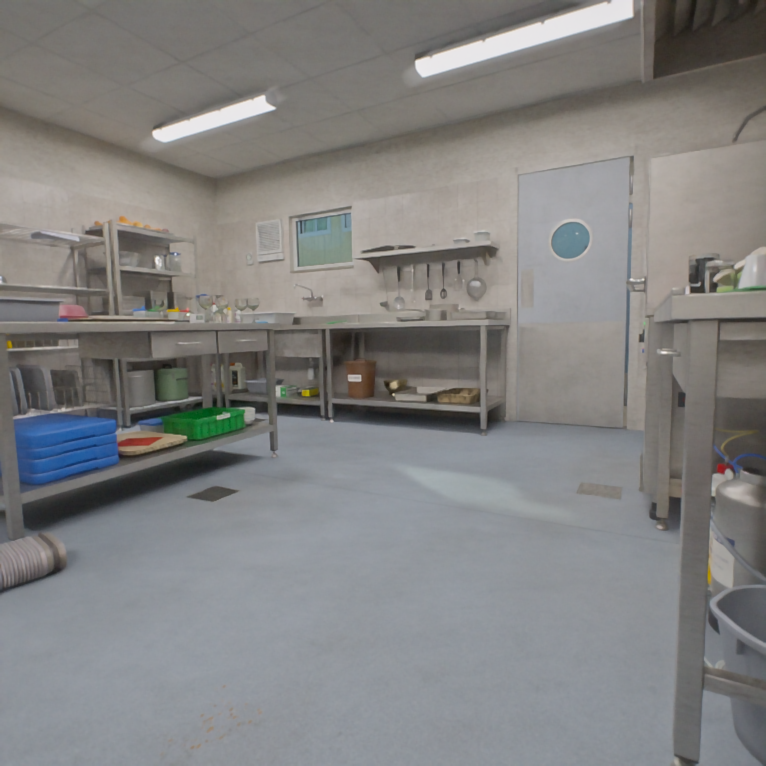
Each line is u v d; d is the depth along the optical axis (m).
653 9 1.941
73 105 3.745
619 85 3.608
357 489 2.507
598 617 1.368
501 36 2.876
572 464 2.876
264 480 2.691
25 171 3.903
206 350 2.647
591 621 1.350
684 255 1.883
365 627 1.344
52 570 1.685
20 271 3.891
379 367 4.812
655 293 1.941
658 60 2.482
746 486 1.237
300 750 0.954
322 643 1.279
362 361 4.379
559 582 1.558
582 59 3.250
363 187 4.710
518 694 1.088
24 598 1.529
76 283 4.249
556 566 1.662
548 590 1.512
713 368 0.790
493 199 4.131
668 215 1.896
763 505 1.182
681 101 3.443
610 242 3.739
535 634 1.298
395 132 4.392
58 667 1.208
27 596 1.541
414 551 1.796
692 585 0.833
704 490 0.812
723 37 2.349
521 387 4.164
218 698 1.094
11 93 3.545
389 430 3.950
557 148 3.856
